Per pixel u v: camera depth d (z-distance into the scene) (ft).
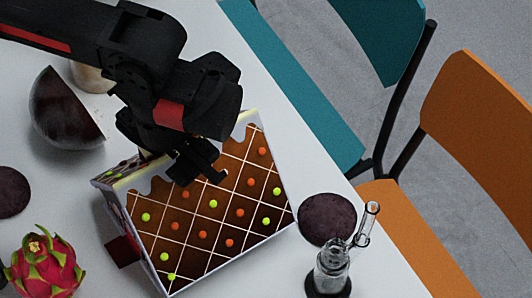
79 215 4.369
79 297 4.184
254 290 4.218
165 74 3.105
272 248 4.313
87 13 3.134
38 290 3.901
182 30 3.158
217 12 4.915
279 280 4.242
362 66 7.691
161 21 3.110
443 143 5.027
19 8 3.137
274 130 4.596
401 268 4.279
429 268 5.349
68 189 4.429
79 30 3.102
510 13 7.977
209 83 3.265
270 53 5.994
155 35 3.086
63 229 4.334
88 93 4.674
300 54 7.733
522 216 4.751
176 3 4.937
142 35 3.078
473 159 4.905
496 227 7.053
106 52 3.114
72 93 4.205
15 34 3.209
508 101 4.531
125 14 3.136
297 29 7.847
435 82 4.859
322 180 4.477
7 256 4.266
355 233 4.355
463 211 7.110
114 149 4.532
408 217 5.477
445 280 5.314
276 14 7.914
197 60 3.615
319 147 4.558
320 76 7.639
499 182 4.812
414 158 7.311
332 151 5.668
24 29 3.152
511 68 7.716
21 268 3.903
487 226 7.056
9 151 4.516
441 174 7.251
